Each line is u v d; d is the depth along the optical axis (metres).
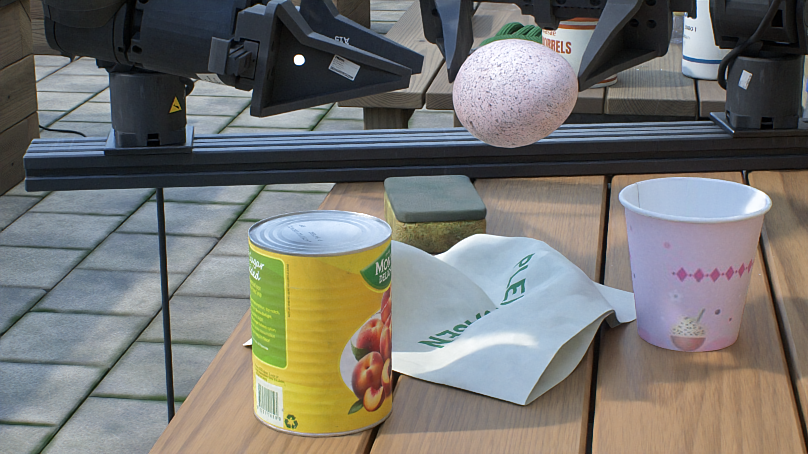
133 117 1.256
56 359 3.308
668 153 1.314
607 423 0.836
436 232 1.106
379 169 1.288
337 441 0.816
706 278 0.912
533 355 0.879
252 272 0.818
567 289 0.936
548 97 0.821
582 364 0.915
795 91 1.311
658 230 0.909
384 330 0.826
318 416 0.817
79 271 3.852
